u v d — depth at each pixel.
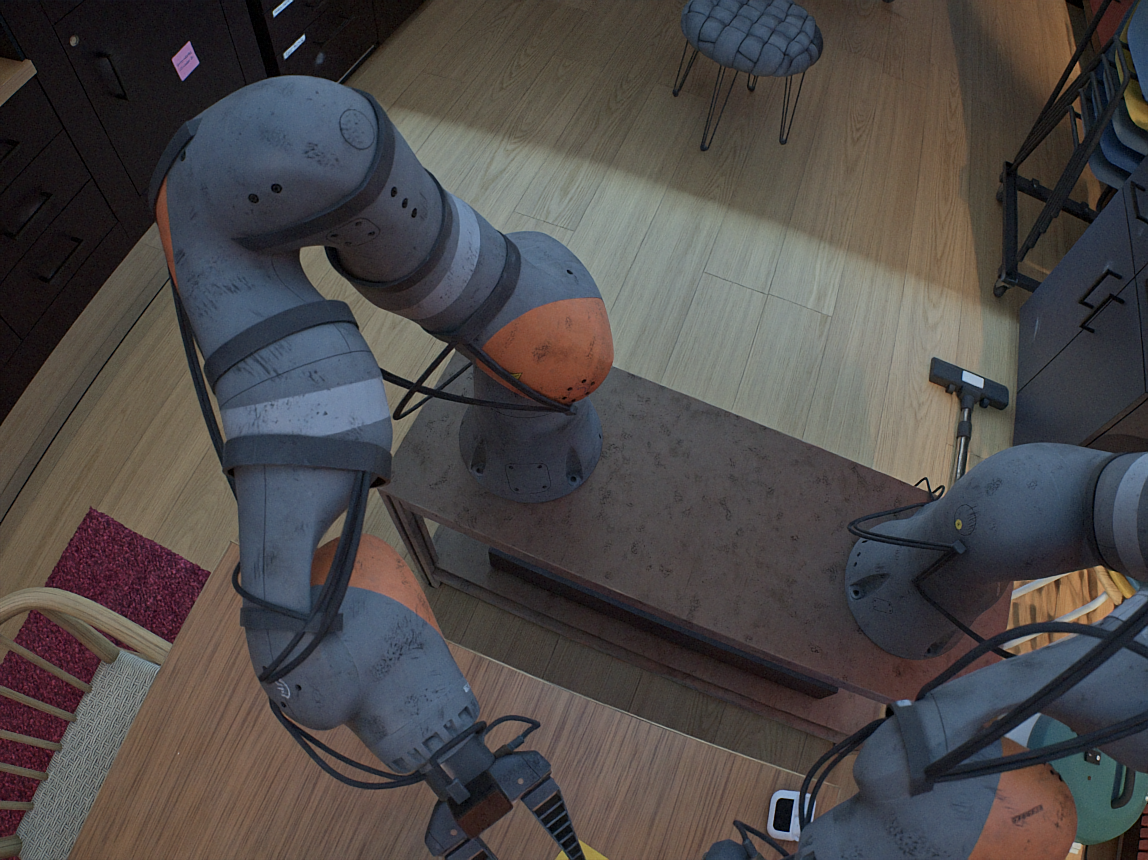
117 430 1.846
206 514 1.757
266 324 0.522
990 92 2.829
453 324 0.750
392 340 2.028
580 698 0.911
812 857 0.491
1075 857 1.454
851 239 2.320
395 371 1.982
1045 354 1.857
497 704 0.901
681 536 1.173
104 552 1.671
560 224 2.262
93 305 1.812
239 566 0.569
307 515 0.524
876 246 2.314
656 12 2.873
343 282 2.113
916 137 2.611
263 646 0.523
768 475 1.233
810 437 1.964
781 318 2.145
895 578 1.036
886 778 0.457
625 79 2.631
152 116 1.645
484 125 2.463
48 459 1.790
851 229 2.342
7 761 1.401
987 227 2.410
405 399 0.842
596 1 2.886
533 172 2.364
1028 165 2.611
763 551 1.169
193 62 1.698
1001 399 2.015
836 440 1.964
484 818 0.512
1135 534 0.591
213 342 0.534
